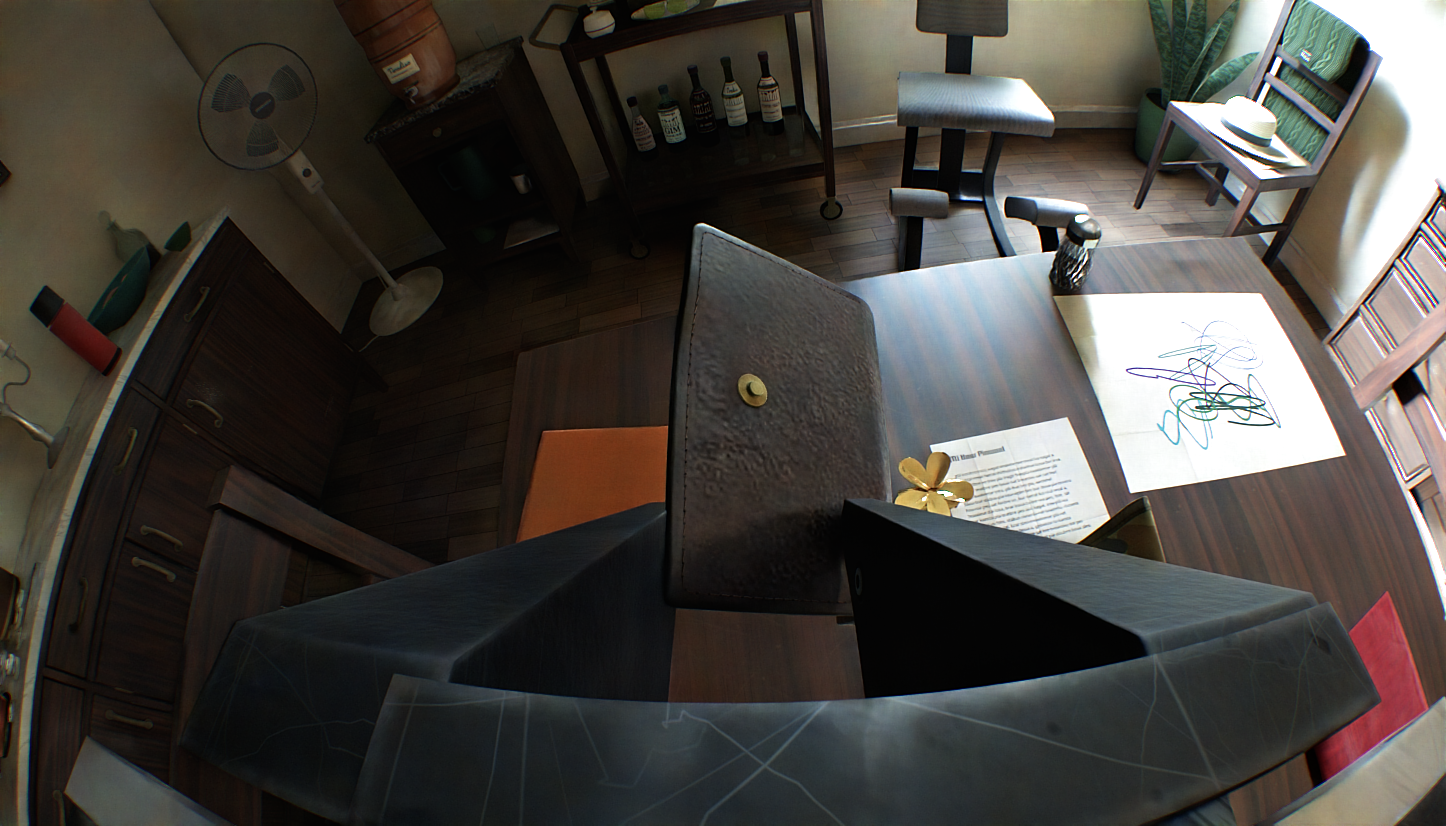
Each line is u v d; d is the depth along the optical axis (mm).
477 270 1746
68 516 500
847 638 340
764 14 1063
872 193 1714
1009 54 1538
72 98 567
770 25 1463
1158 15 1145
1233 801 213
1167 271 440
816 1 1034
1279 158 925
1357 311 798
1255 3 898
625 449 445
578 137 1754
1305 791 192
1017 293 458
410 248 2017
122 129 794
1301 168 910
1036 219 1001
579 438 460
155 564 680
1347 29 534
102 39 596
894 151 1832
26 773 248
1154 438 361
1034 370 414
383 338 1842
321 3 1059
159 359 773
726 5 1039
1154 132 1470
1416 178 577
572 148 1790
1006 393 408
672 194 1522
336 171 1619
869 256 1557
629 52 1498
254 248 1077
